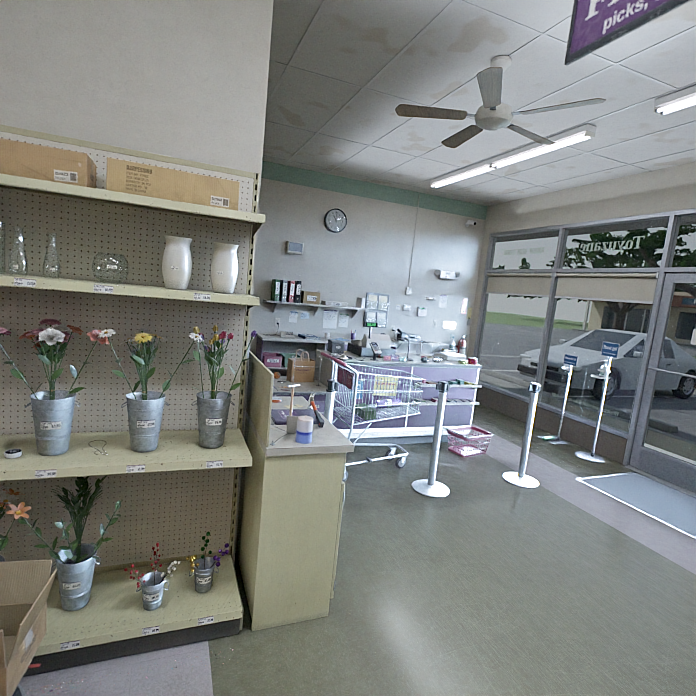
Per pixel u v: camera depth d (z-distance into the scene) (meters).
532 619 2.318
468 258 7.209
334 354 4.663
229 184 1.853
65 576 1.830
